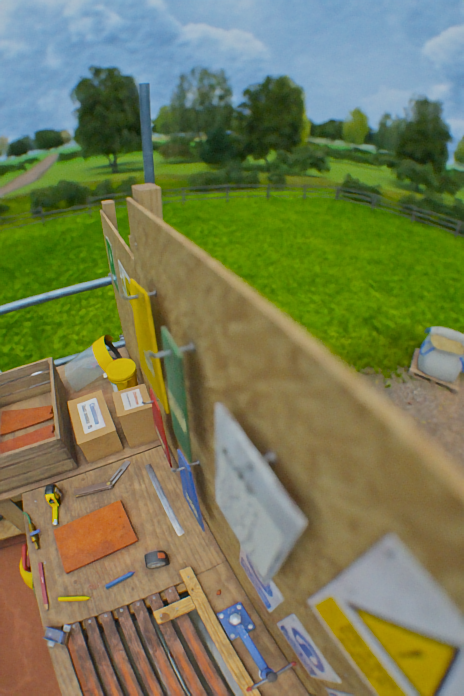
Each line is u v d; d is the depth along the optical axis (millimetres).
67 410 1311
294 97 32247
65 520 933
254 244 12629
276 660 633
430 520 152
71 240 13415
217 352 393
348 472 216
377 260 11964
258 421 340
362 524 215
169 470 1128
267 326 265
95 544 863
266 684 580
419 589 163
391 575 188
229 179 22505
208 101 49072
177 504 1021
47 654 1026
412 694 180
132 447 1199
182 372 444
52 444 979
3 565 1350
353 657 275
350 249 12765
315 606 337
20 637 1060
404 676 189
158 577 818
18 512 1071
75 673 559
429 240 15210
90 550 847
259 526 353
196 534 938
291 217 16546
